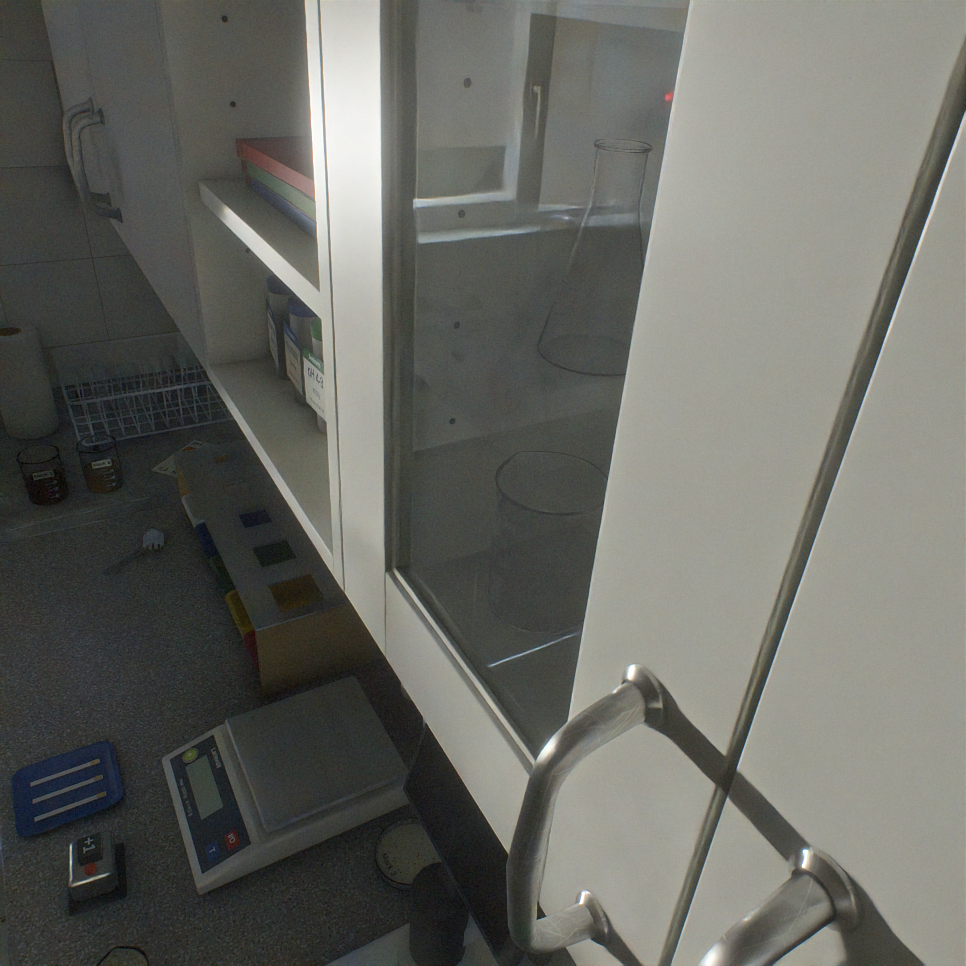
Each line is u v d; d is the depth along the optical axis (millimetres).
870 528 176
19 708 1141
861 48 155
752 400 197
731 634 222
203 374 2072
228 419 1832
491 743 390
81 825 996
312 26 387
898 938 195
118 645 1253
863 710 189
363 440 456
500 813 399
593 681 292
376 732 1061
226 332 811
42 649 1238
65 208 1793
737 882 245
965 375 151
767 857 230
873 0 151
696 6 186
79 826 995
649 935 298
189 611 1326
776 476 196
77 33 1119
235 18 683
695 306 207
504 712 382
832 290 171
